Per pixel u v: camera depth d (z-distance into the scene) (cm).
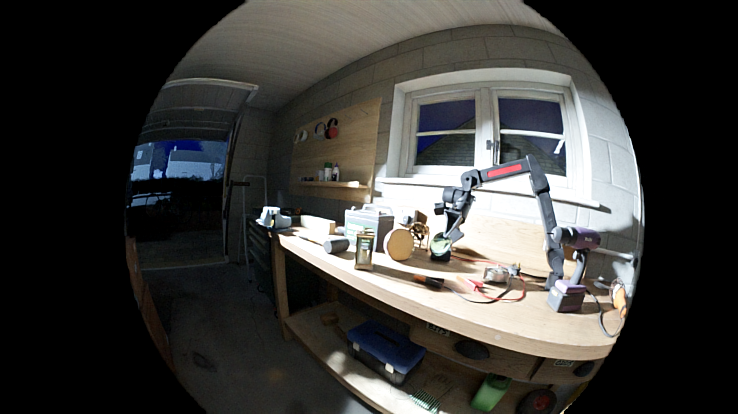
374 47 121.2
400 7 71.0
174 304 101.0
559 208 66.1
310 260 73.9
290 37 96.1
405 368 74.2
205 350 77.7
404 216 105.8
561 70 48.7
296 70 150.7
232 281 189.9
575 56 33.2
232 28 52.9
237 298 160.2
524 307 40.1
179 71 55.1
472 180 63.5
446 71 94.2
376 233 82.5
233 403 48.8
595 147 48.2
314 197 180.9
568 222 63.3
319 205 175.9
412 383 79.6
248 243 265.1
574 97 54.2
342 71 153.9
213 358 75.4
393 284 53.6
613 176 42.2
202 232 355.1
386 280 56.0
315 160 175.4
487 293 49.7
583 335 21.6
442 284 55.6
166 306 87.4
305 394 79.5
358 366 90.0
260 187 269.0
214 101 111.0
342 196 151.7
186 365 50.0
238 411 44.8
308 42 108.0
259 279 169.2
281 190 232.3
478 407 55.8
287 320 120.0
